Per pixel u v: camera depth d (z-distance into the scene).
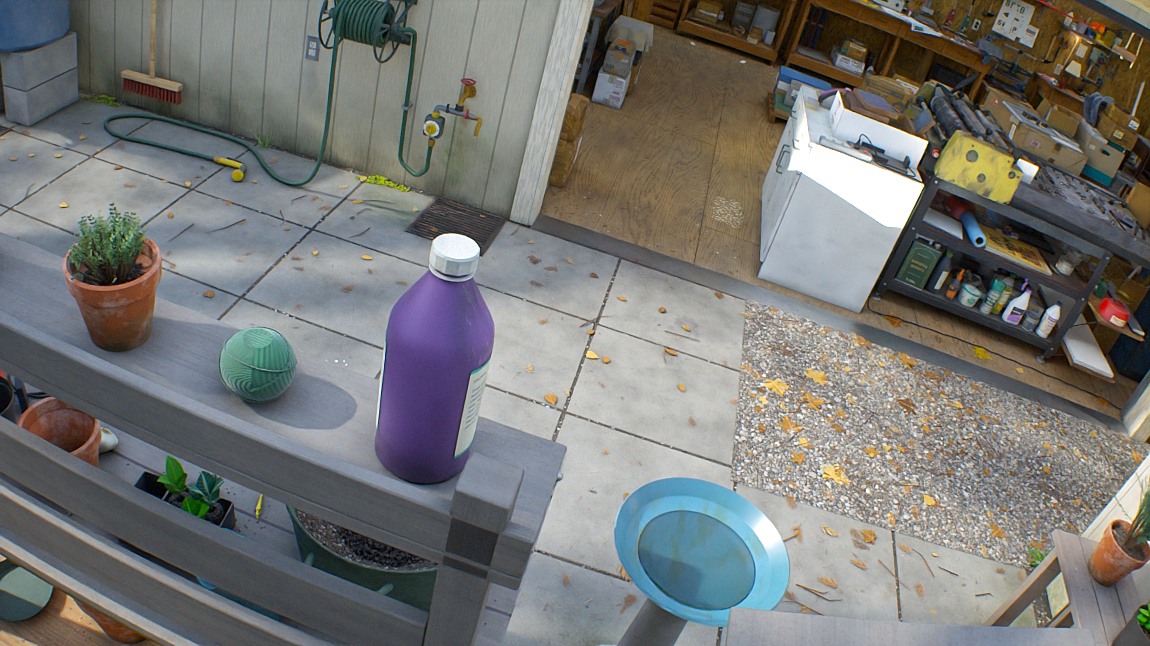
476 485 0.591
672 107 5.499
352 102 3.524
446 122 3.485
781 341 3.396
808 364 3.314
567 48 3.163
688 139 5.063
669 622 1.585
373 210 3.458
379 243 3.262
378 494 0.607
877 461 2.902
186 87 3.655
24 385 1.095
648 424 2.772
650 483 1.613
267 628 0.799
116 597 0.908
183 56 3.559
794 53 7.124
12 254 0.768
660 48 6.720
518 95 3.344
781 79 5.913
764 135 5.528
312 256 3.078
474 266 0.586
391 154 3.633
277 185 3.441
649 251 3.743
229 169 3.458
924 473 2.903
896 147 3.480
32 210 2.853
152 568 0.811
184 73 3.612
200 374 0.713
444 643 0.710
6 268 0.748
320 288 2.929
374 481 0.606
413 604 0.961
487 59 3.281
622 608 2.128
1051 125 4.850
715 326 3.373
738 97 6.116
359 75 3.441
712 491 1.652
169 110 3.752
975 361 3.717
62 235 2.780
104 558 0.814
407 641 0.730
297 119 3.632
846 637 0.569
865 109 3.426
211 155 3.523
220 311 2.683
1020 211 3.492
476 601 0.658
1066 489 3.043
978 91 7.256
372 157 3.663
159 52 3.572
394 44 3.325
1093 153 4.742
